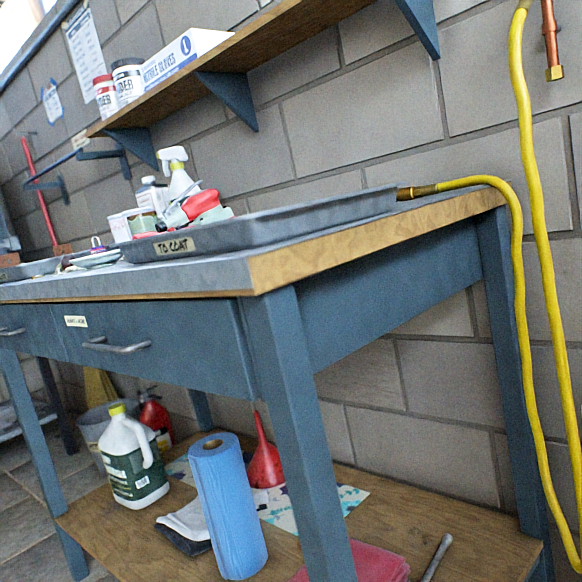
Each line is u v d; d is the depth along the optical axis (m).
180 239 0.591
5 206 2.792
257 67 1.200
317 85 1.099
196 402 1.746
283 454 0.523
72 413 3.001
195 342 0.569
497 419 1.017
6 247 2.125
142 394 1.880
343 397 1.318
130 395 2.329
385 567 0.875
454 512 1.071
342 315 0.609
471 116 0.882
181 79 1.141
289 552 1.058
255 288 0.449
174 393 2.003
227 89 1.161
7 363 1.326
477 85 0.860
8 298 1.009
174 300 0.579
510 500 1.049
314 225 0.543
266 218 0.494
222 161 1.390
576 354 0.872
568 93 0.770
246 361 0.516
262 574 1.011
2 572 1.574
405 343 1.126
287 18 0.911
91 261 0.829
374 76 0.991
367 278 0.645
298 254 0.488
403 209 0.630
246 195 1.367
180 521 1.199
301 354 0.502
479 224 0.854
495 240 0.843
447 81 0.894
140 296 0.606
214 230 0.531
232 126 1.322
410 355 1.125
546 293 0.680
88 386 2.453
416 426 1.172
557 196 0.821
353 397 1.291
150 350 0.656
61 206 2.265
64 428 2.347
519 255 0.776
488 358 0.992
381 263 0.667
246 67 1.157
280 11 0.883
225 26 1.236
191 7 1.301
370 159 1.056
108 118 1.401
